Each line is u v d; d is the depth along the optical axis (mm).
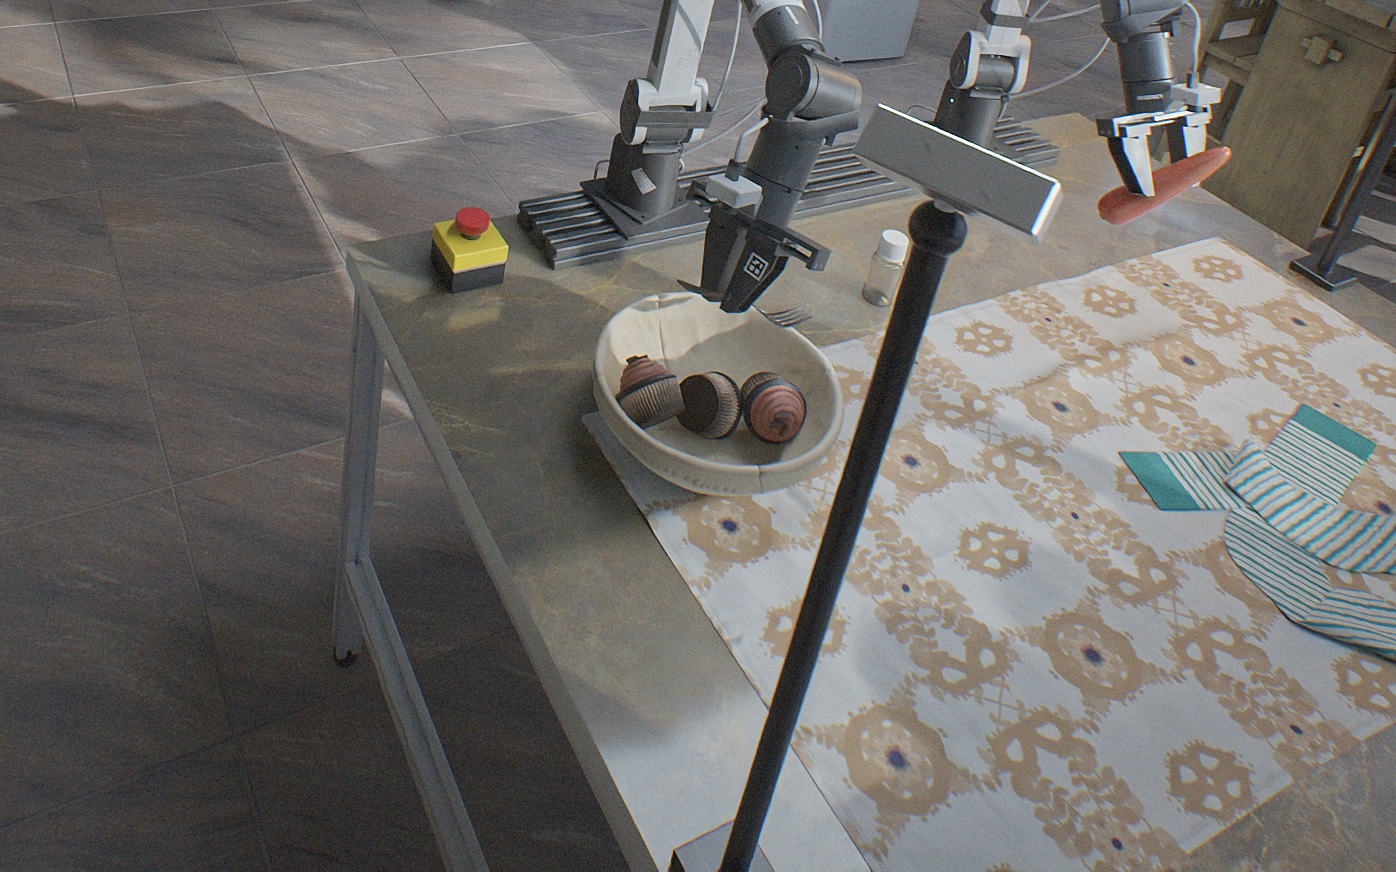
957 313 1380
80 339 2133
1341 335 1441
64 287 2258
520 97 3219
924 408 1218
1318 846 841
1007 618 988
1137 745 895
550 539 1003
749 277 1034
